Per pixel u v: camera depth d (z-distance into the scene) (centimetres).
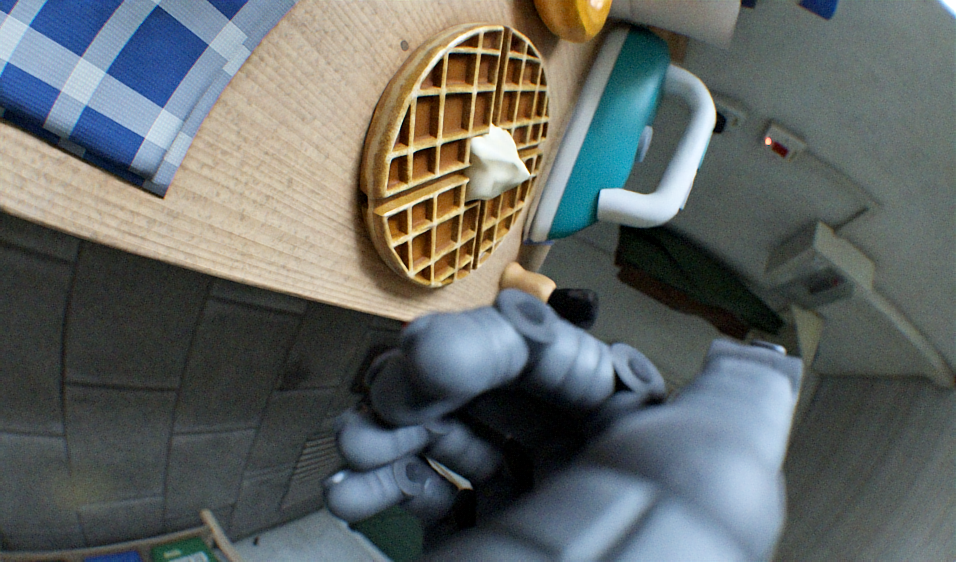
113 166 5.6
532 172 26.1
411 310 24.4
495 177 19.2
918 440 32.8
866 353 69.6
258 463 138.7
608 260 179.2
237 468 126.4
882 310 45.2
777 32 25.4
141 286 65.9
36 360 36.5
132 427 72.1
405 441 6.6
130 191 6.5
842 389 94.9
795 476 100.4
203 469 107.2
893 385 58.1
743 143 52.6
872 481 48.3
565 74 25.9
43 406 38.7
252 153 9.8
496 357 5.1
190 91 6.5
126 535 69.3
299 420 154.9
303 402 152.2
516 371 5.6
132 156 5.9
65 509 41.6
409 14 11.5
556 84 25.5
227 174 9.4
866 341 65.4
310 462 178.5
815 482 83.1
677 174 27.9
